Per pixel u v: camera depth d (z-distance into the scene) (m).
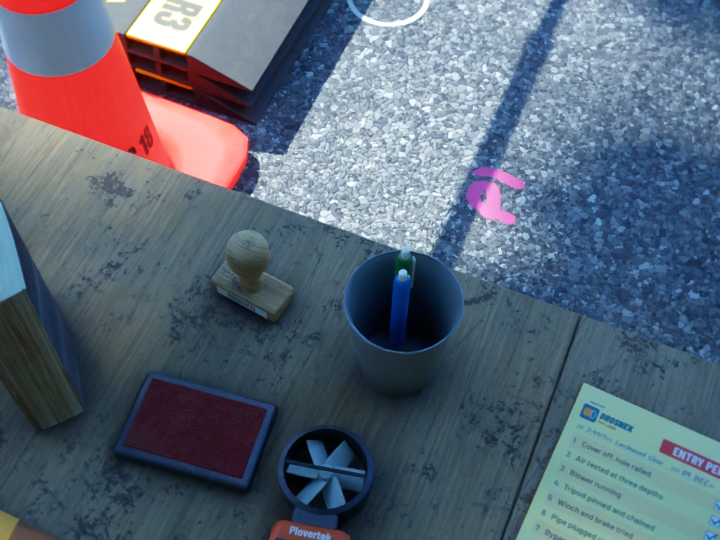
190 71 1.859
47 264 0.846
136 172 0.898
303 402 0.782
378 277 0.757
